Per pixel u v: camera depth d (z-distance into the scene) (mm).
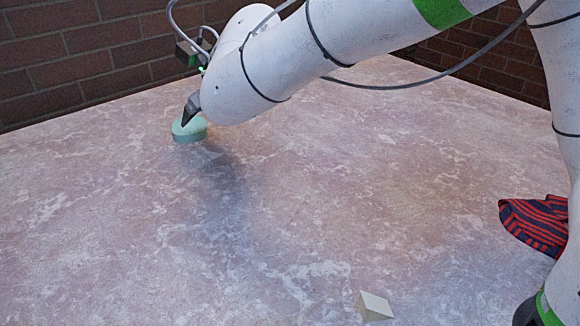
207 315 593
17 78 1040
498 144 971
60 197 812
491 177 865
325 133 1013
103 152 944
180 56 806
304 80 512
